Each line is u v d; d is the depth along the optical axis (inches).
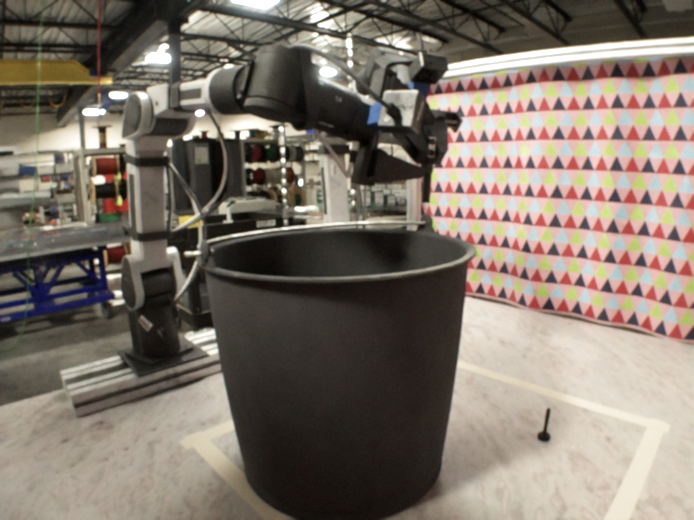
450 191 46.78
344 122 18.92
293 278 12.93
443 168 46.89
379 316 13.59
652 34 242.86
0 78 239.23
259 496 17.46
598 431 21.00
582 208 37.05
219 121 690.99
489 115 42.11
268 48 16.79
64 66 268.12
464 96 43.44
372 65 26.72
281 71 16.78
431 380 15.43
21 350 107.97
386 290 13.43
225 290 14.70
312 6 281.57
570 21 282.17
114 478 18.19
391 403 14.64
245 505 17.09
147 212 25.66
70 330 125.24
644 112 31.40
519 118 39.58
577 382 26.59
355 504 15.67
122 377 25.37
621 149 33.20
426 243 21.60
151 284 26.63
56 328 126.69
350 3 278.78
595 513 15.27
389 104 17.05
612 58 31.05
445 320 15.22
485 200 44.36
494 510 16.31
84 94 343.19
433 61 21.61
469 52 351.89
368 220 400.08
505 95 40.47
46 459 18.93
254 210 162.71
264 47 16.92
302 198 268.99
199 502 17.12
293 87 17.20
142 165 24.57
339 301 13.25
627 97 31.98
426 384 15.28
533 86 37.63
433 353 15.11
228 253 20.14
